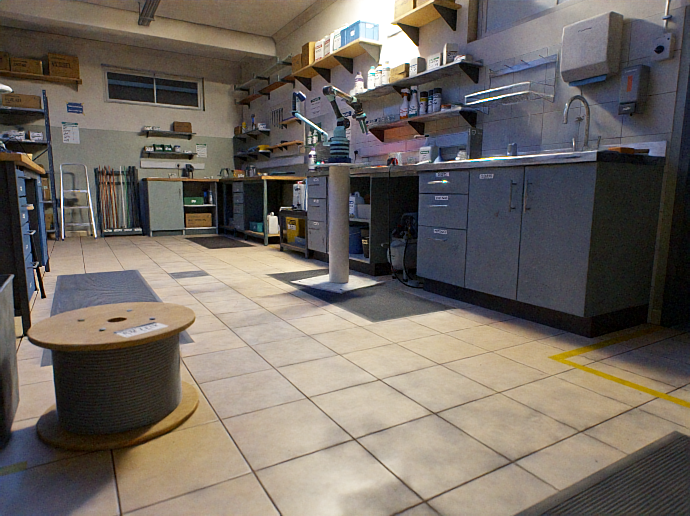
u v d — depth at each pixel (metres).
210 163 7.662
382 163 4.413
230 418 1.392
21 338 2.132
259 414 1.417
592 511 0.988
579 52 2.526
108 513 0.980
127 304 1.578
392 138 4.248
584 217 2.084
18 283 2.114
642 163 2.196
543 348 2.030
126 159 7.007
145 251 5.173
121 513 0.982
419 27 3.829
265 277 3.661
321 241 4.346
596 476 1.112
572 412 1.441
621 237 2.195
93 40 6.526
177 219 6.954
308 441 1.266
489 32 3.333
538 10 2.995
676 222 2.283
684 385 1.650
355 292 3.115
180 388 1.459
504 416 1.413
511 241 2.444
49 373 1.724
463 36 3.418
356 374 1.731
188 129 7.236
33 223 3.384
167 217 6.876
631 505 1.010
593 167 2.031
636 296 2.343
